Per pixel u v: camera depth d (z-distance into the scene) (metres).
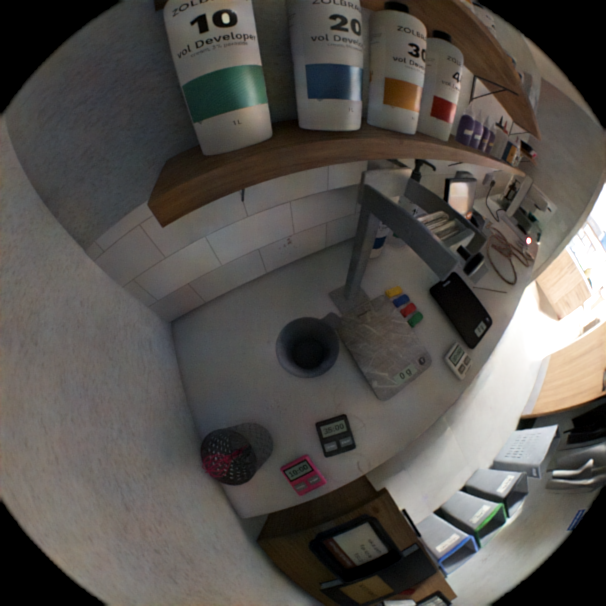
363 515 0.223
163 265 0.345
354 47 0.057
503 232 0.607
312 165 0.149
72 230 0.158
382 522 0.210
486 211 0.697
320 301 0.485
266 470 0.304
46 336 0.092
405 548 0.144
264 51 0.099
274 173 0.142
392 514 0.217
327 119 0.143
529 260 0.508
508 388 0.939
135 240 0.264
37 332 0.077
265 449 0.273
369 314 0.437
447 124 0.160
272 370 0.412
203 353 0.441
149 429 0.223
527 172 0.531
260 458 0.237
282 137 0.147
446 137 0.186
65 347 0.124
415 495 0.734
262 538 0.212
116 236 0.231
